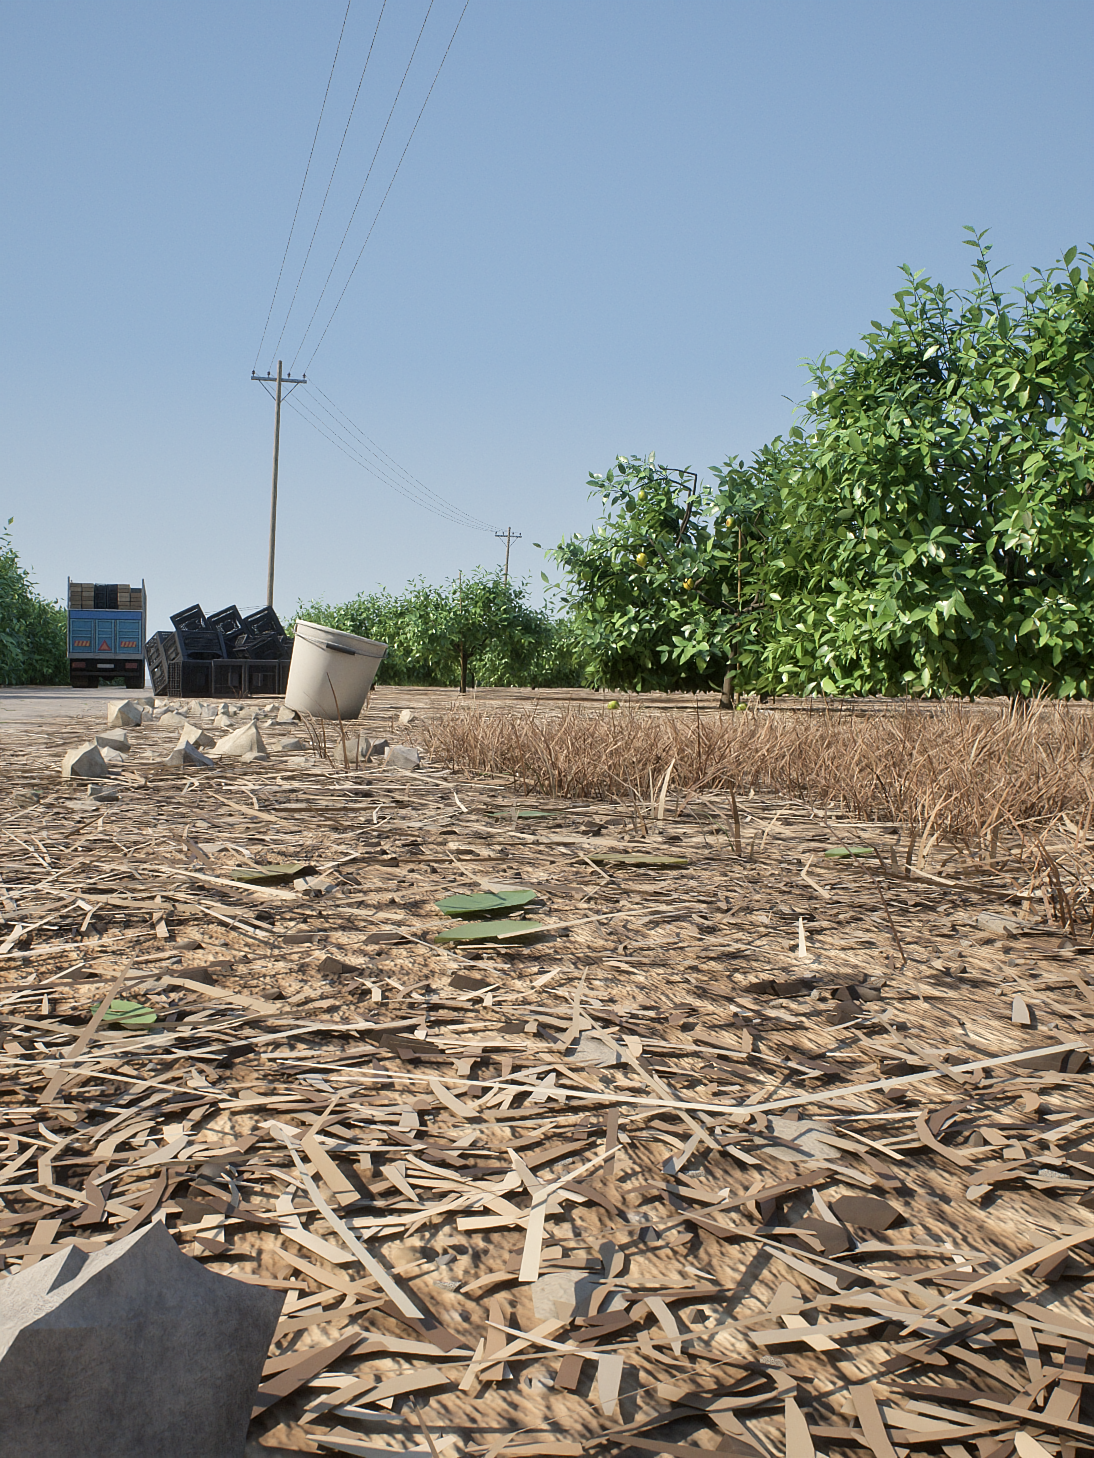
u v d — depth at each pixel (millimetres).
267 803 1288
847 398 5121
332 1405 199
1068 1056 399
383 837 1004
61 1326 148
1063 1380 208
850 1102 356
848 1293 219
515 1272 249
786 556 5874
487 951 575
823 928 643
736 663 7739
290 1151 294
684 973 519
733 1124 336
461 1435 196
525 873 827
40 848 876
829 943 604
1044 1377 209
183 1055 362
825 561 5985
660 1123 338
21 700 8718
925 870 780
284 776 1549
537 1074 383
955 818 1125
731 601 7935
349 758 1883
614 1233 273
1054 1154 315
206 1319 168
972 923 642
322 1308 237
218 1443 167
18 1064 384
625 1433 197
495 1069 392
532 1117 348
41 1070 377
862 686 5359
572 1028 393
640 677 7776
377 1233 267
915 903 724
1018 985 517
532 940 602
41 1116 341
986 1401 199
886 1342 226
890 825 1040
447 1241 263
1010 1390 210
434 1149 316
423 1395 207
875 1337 228
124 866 798
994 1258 261
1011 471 4678
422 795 1410
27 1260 248
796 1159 319
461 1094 367
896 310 5366
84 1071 343
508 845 970
